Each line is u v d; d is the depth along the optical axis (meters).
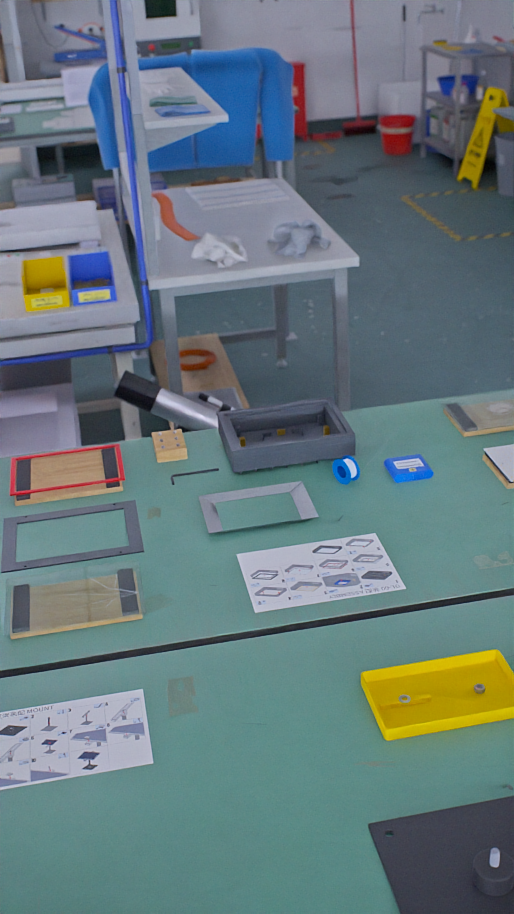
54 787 1.316
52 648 1.569
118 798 1.293
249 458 2.001
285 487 1.949
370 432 2.145
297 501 1.907
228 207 3.840
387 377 4.333
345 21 8.654
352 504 1.893
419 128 8.369
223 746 1.364
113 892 1.168
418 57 8.891
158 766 1.338
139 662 1.528
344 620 1.608
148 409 3.011
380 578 1.680
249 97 4.267
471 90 7.546
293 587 1.672
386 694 1.430
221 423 2.096
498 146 6.722
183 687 1.473
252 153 4.375
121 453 2.127
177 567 1.744
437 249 5.867
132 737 1.388
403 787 1.282
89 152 8.739
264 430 2.155
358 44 8.754
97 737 1.391
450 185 7.152
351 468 1.942
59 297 3.120
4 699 1.472
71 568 1.760
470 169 7.100
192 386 3.901
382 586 1.660
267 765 1.329
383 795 1.272
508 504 1.861
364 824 1.234
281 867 1.185
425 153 7.974
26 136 5.451
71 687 1.487
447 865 1.167
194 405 3.021
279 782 1.302
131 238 6.436
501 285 5.266
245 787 1.297
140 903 1.153
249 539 1.808
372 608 1.611
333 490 1.942
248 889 1.161
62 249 3.695
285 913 1.130
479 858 1.143
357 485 1.954
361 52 8.787
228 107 4.283
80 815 1.272
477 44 7.488
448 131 7.534
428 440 2.099
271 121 4.330
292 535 1.812
